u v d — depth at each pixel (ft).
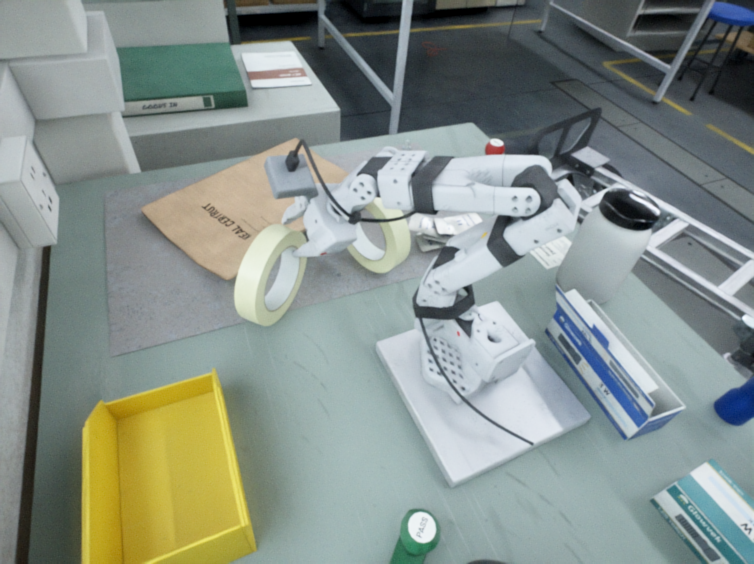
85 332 1.725
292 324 1.820
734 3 15.570
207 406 1.545
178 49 3.833
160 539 1.270
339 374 1.681
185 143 3.309
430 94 9.215
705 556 1.320
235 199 2.291
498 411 1.561
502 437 1.498
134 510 1.314
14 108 1.960
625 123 8.950
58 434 1.459
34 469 1.525
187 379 1.495
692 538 1.343
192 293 1.884
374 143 2.795
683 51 8.869
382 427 1.553
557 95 9.612
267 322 1.718
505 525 1.371
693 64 11.400
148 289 1.882
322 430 1.530
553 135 8.427
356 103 8.724
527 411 1.569
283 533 1.313
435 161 1.295
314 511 1.359
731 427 1.650
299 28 11.149
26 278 1.848
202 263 1.975
